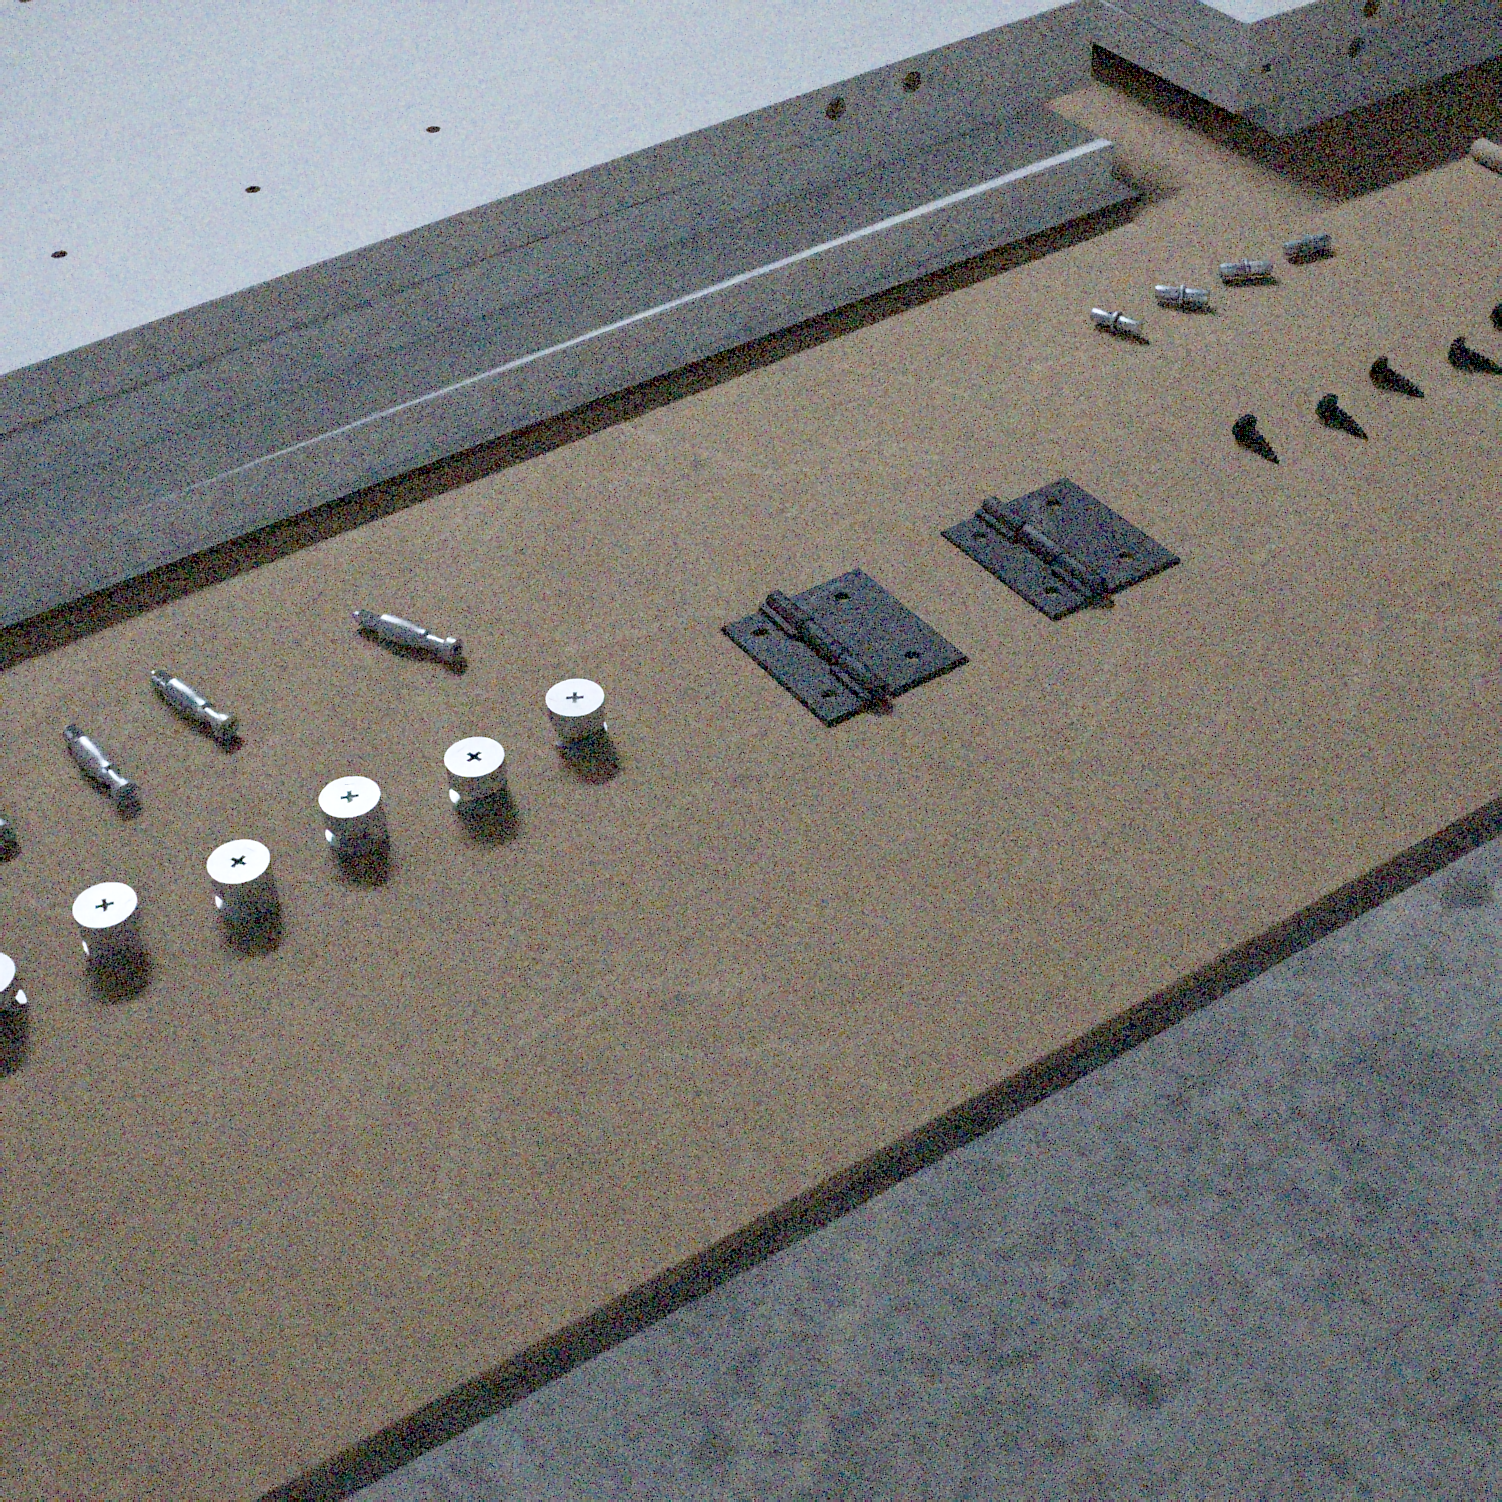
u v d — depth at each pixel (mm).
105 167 727
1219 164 824
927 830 568
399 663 624
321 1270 474
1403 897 553
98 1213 487
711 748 593
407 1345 460
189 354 666
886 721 599
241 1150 499
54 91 771
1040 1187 492
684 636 629
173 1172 495
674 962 537
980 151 792
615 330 711
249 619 641
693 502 676
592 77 764
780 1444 447
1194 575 642
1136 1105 508
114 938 536
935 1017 521
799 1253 481
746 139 745
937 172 782
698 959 537
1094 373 722
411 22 802
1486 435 690
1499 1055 515
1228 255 775
